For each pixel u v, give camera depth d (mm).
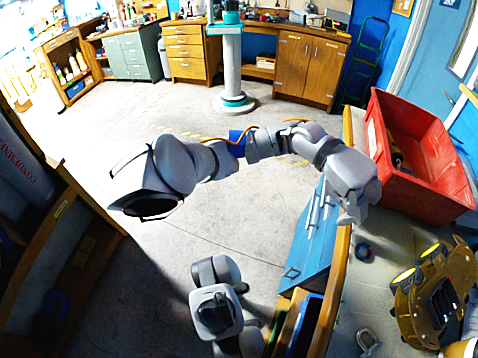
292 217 1357
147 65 2363
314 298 545
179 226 1325
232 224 1335
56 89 2232
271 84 2497
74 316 841
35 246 582
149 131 1943
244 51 2426
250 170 1610
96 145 1860
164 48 2222
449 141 341
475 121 418
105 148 1821
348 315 246
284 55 1768
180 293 1056
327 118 2049
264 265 1164
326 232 516
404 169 361
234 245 1246
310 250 628
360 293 266
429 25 745
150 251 1211
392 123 504
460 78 537
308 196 1456
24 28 2541
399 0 1029
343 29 1517
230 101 2023
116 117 2154
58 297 837
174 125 1983
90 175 1607
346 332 229
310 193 1471
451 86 625
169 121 2029
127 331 882
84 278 952
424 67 898
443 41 630
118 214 1371
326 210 597
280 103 2204
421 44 900
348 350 210
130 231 1292
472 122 437
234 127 1936
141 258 1178
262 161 1666
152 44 2254
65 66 2345
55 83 2114
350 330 230
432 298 165
